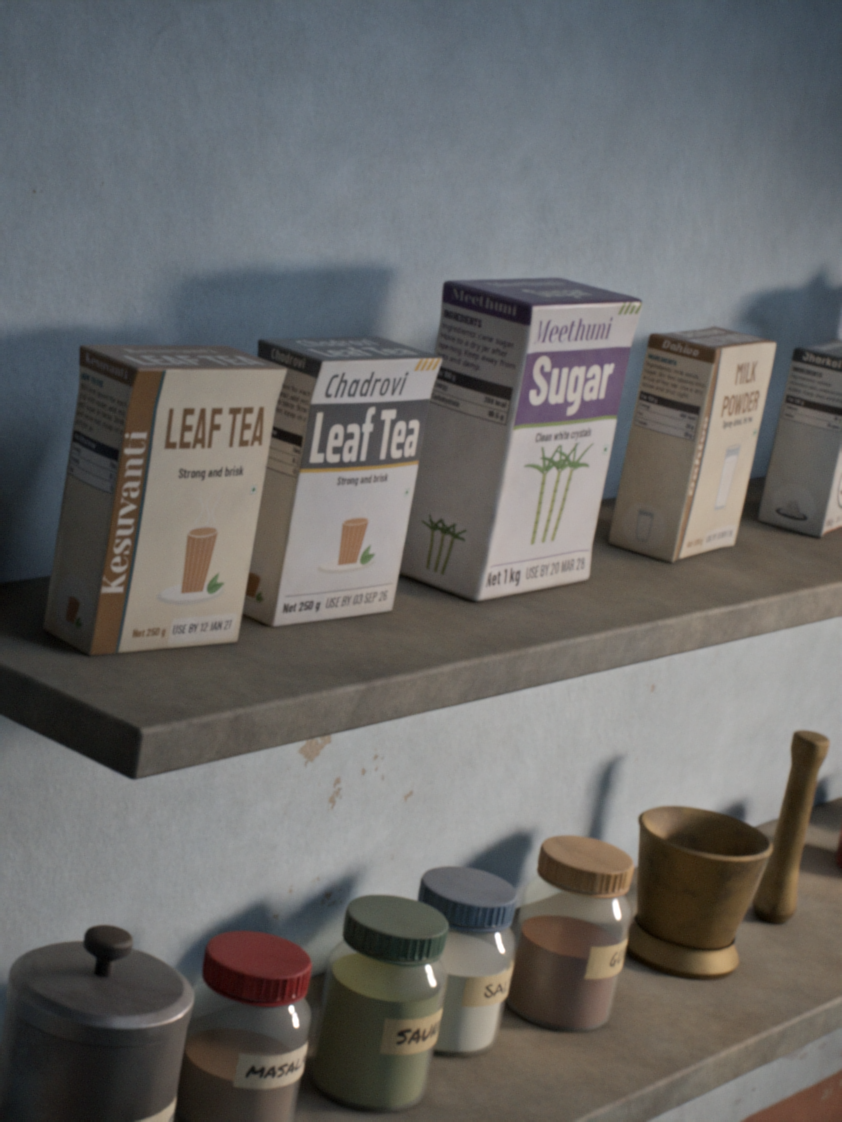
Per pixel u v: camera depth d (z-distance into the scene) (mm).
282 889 1571
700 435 1545
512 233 1560
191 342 1364
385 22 1411
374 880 1646
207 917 1520
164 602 1218
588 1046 1582
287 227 1397
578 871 1576
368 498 1313
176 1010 1262
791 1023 1669
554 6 1527
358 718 1231
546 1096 1505
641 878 1727
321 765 1565
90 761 1398
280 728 1186
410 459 1332
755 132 1743
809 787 1811
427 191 1483
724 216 1743
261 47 1340
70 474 1212
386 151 1444
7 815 1359
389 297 1484
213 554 1228
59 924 1418
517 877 1782
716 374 1546
